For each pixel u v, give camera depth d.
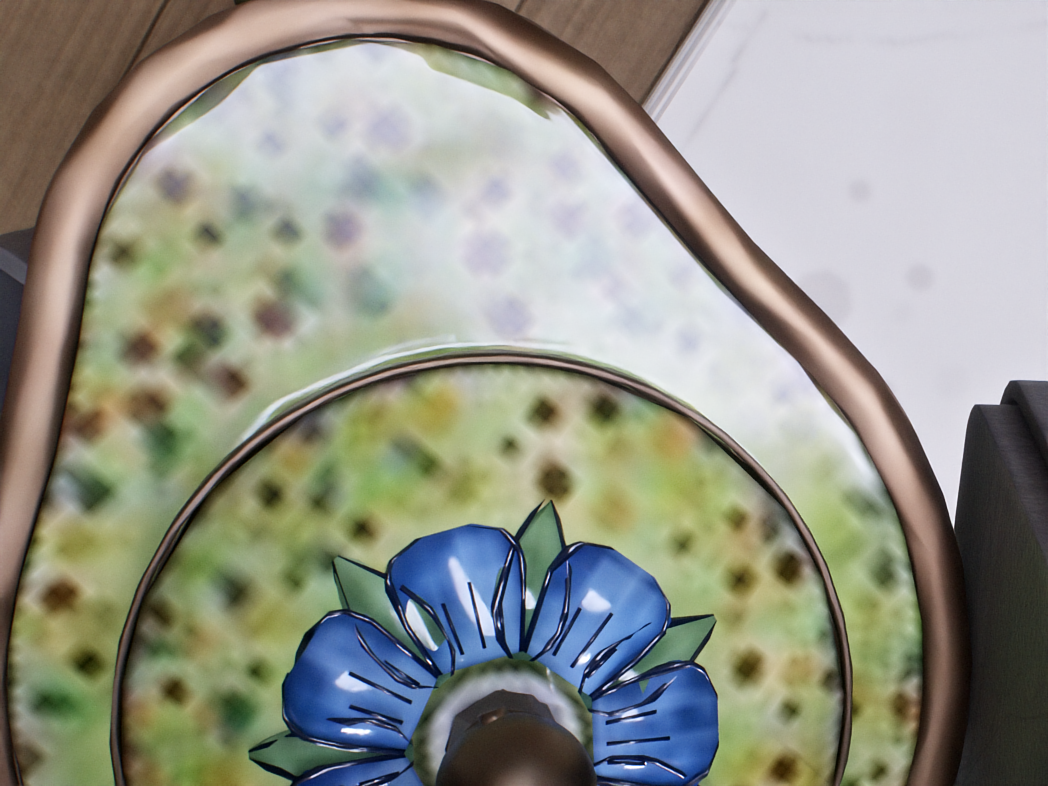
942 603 0.113
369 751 0.096
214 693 0.096
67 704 0.102
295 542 0.096
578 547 0.098
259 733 0.096
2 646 0.101
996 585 0.109
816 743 0.105
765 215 0.256
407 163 0.102
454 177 0.103
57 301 0.099
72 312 0.099
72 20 1.193
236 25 0.099
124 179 0.099
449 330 0.104
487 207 0.104
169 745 0.097
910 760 0.114
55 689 0.102
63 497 0.101
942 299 0.257
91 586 0.101
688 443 0.102
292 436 0.097
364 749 0.096
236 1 0.109
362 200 0.102
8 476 0.100
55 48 1.200
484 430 0.098
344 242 0.102
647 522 0.100
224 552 0.096
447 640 0.096
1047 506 0.104
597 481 0.099
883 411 0.110
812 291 0.259
